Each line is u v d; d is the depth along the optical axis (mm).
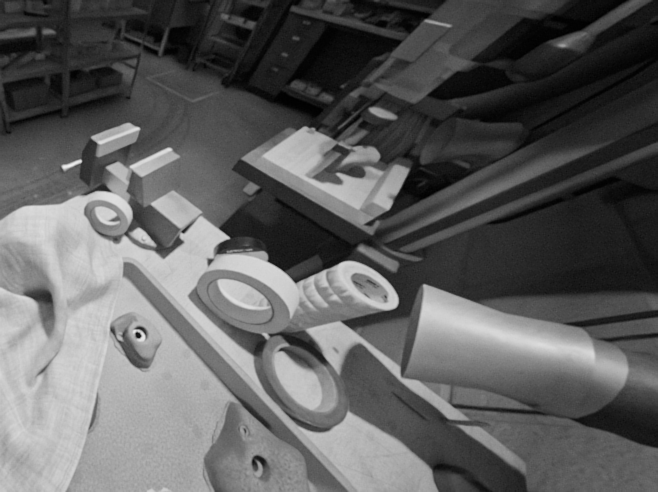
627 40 629
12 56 1974
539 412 317
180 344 314
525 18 272
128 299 345
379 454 267
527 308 423
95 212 408
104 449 244
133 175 340
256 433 240
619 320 299
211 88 3300
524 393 188
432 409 301
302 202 436
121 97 2835
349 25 2377
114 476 232
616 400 164
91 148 388
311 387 302
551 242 487
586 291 382
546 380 179
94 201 363
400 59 325
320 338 342
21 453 204
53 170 1893
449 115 752
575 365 171
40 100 2177
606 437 267
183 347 312
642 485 232
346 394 285
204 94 3146
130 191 363
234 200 1893
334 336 346
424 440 280
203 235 440
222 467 229
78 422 224
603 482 247
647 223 397
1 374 244
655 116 243
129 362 295
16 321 272
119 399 271
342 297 244
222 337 329
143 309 338
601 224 446
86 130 2306
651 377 159
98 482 229
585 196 513
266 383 289
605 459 257
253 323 303
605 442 265
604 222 445
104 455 241
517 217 561
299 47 2734
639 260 369
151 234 401
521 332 192
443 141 481
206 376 294
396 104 834
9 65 1855
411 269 731
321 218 426
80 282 302
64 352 274
